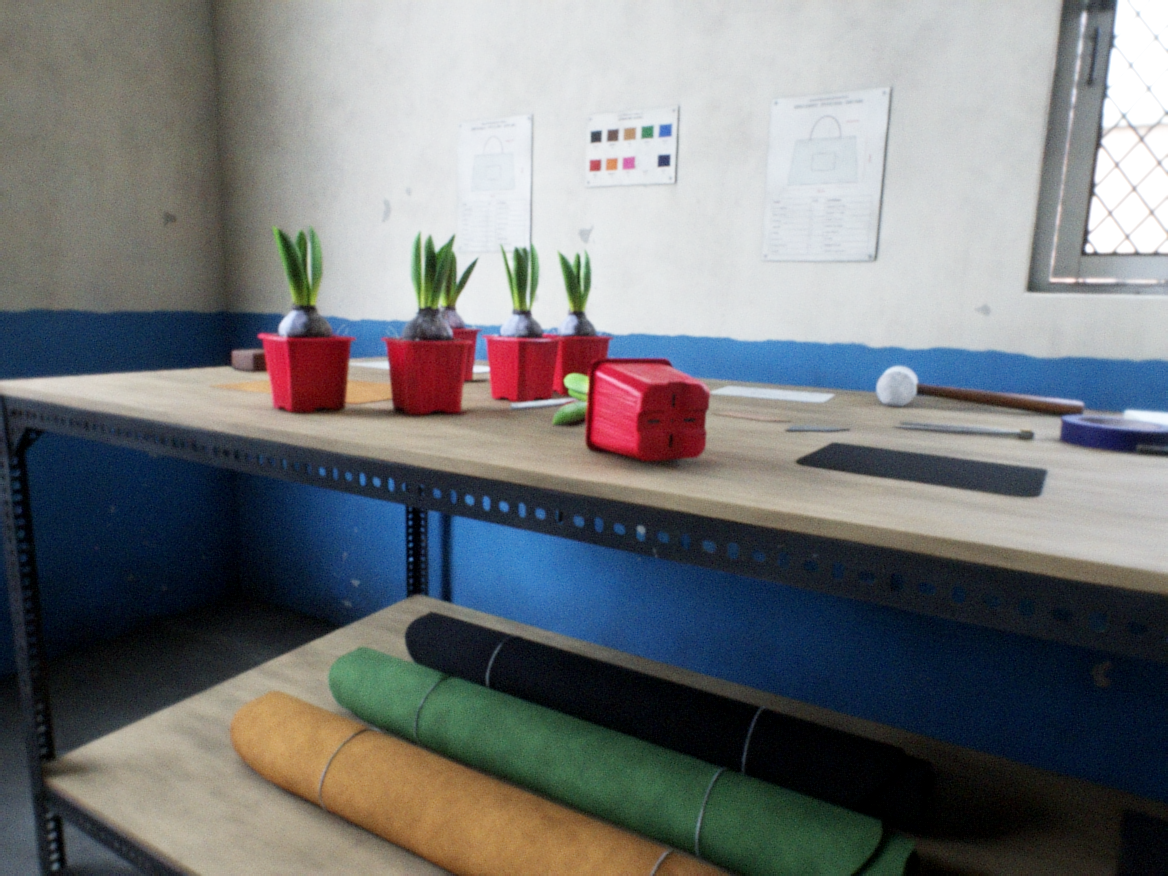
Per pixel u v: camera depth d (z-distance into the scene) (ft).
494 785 3.407
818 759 3.780
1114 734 4.186
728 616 5.243
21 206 5.858
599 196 5.301
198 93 6.984
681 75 4.897
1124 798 3.977
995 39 4.029
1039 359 4.126
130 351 6.708
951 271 4.281
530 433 2.665
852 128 4.424
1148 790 4.141
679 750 4.109
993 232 4.153
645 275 5.209
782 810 3.303
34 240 5.961
